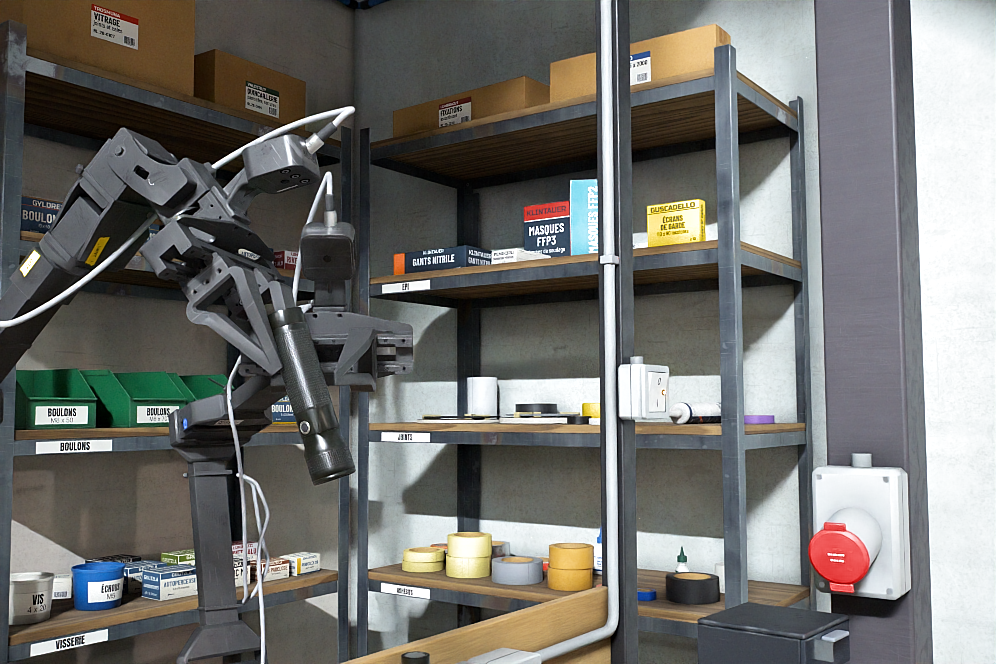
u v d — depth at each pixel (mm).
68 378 2074
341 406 2528
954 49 2174
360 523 2531
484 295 2829
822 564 1115
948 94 2176
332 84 3189
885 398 1203
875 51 1233
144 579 2187
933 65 2198
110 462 2486
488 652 1129
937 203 2177
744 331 2425
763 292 2402
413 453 3031
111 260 791
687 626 1992
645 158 2602
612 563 1346
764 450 2378
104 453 2474
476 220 2927
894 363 1199
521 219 2840
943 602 2125
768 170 2411
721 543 2429
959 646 2102
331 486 3106
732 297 1970
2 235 1831
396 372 856
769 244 2399
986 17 2139
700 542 2462
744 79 2075
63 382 2084
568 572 2244
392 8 3188
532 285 2602
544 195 2797
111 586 2056
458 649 1087
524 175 2830
